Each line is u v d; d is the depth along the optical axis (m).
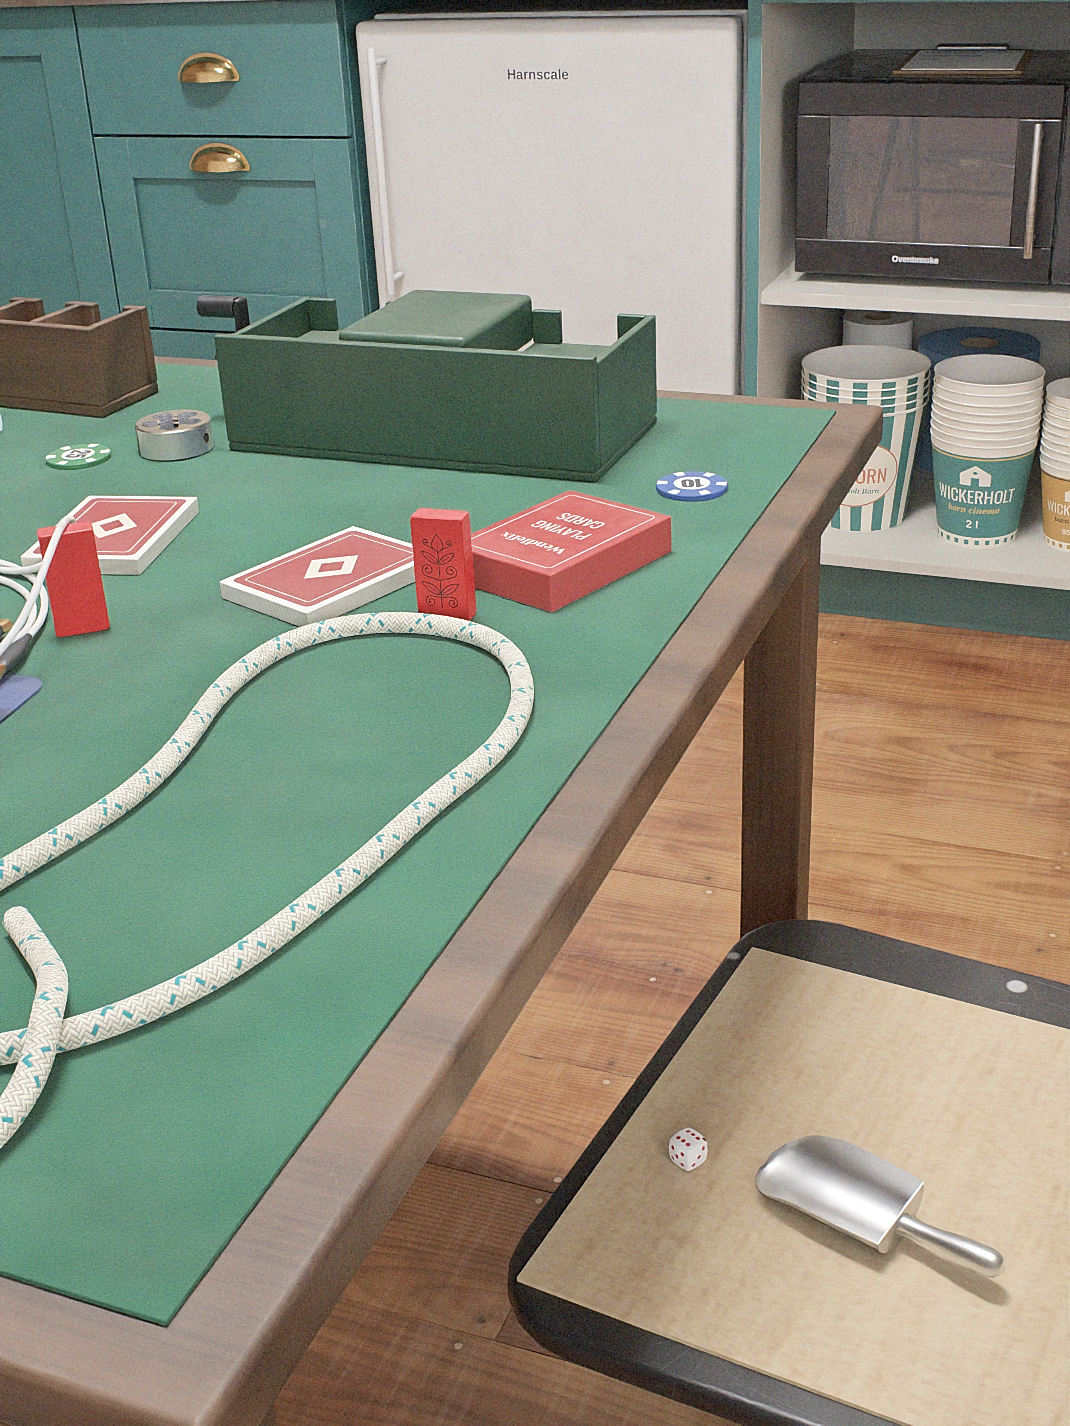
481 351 0.916
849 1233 0.786
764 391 2.402
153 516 0.887
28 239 2.684
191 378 1.150
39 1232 0.439
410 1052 0.502
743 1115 0.883
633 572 0.813
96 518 0.888
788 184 2.375
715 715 2.260
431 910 0.564
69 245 2.660
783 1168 0.842
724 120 2.202
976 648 2.404
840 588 2.506
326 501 0.920
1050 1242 0.793
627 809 0.633
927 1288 0.772
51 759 0.671
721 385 2.370
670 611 0.770
